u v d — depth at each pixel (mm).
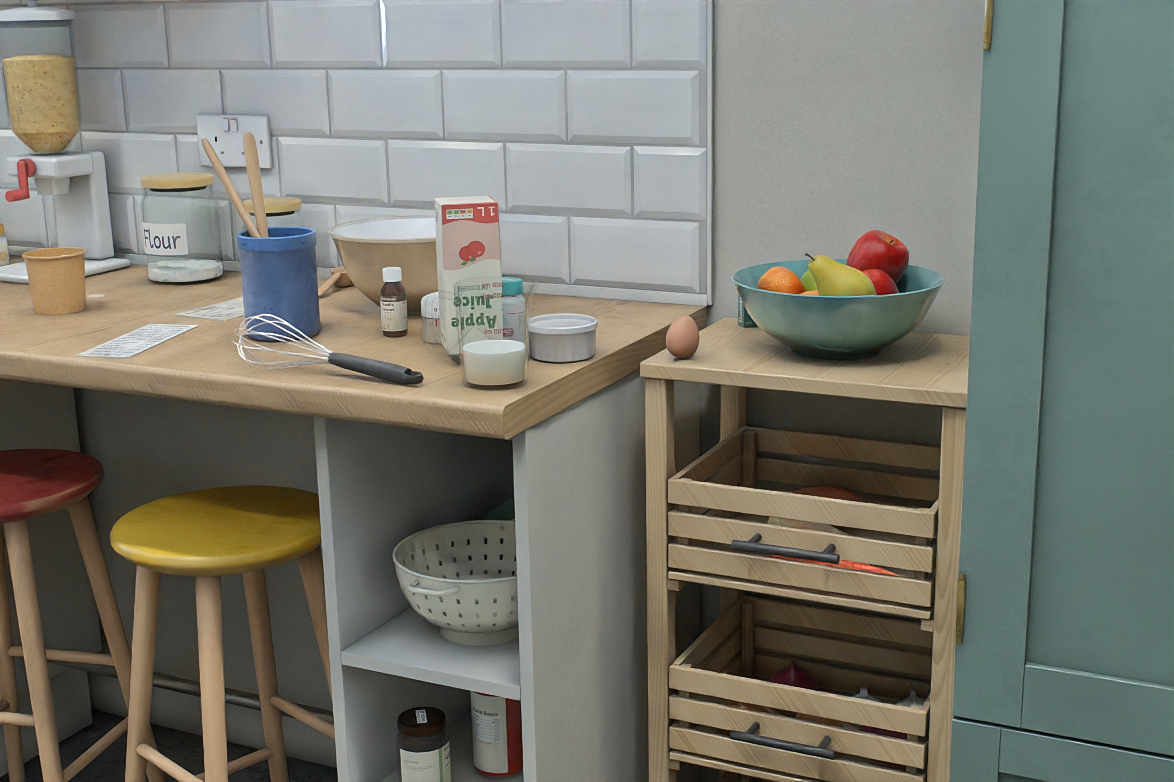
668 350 1925
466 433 1709
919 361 1890
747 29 2090
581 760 1973
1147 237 1379
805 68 2068
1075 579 1484
